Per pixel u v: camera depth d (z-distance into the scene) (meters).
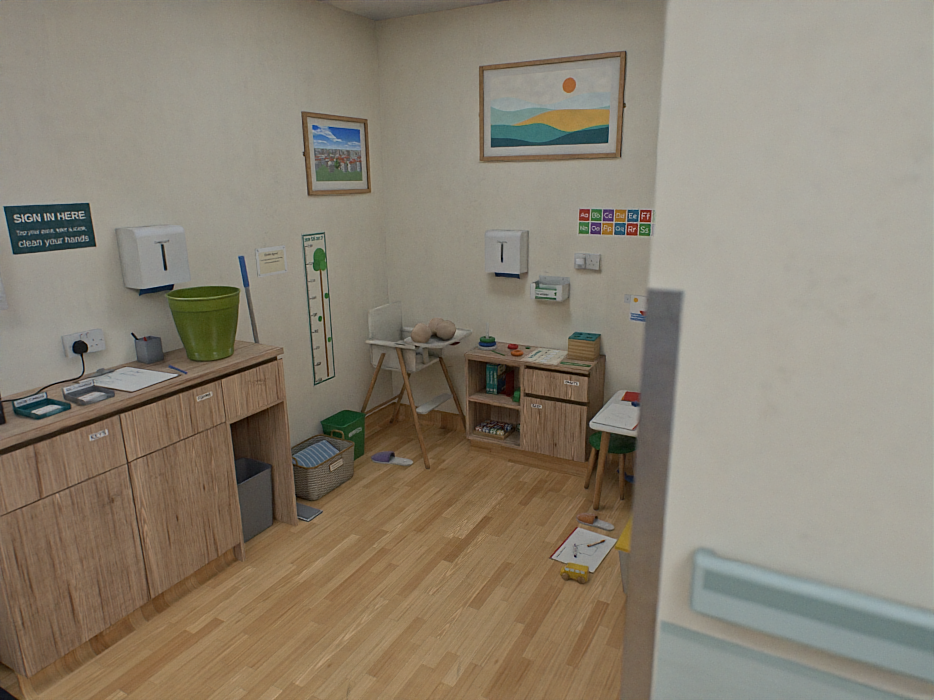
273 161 3.199
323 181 3.529
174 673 2.155
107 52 2.401
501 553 2.823
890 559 0.848
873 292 0.785
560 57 3.296
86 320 2.448
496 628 2.353
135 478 2.265
